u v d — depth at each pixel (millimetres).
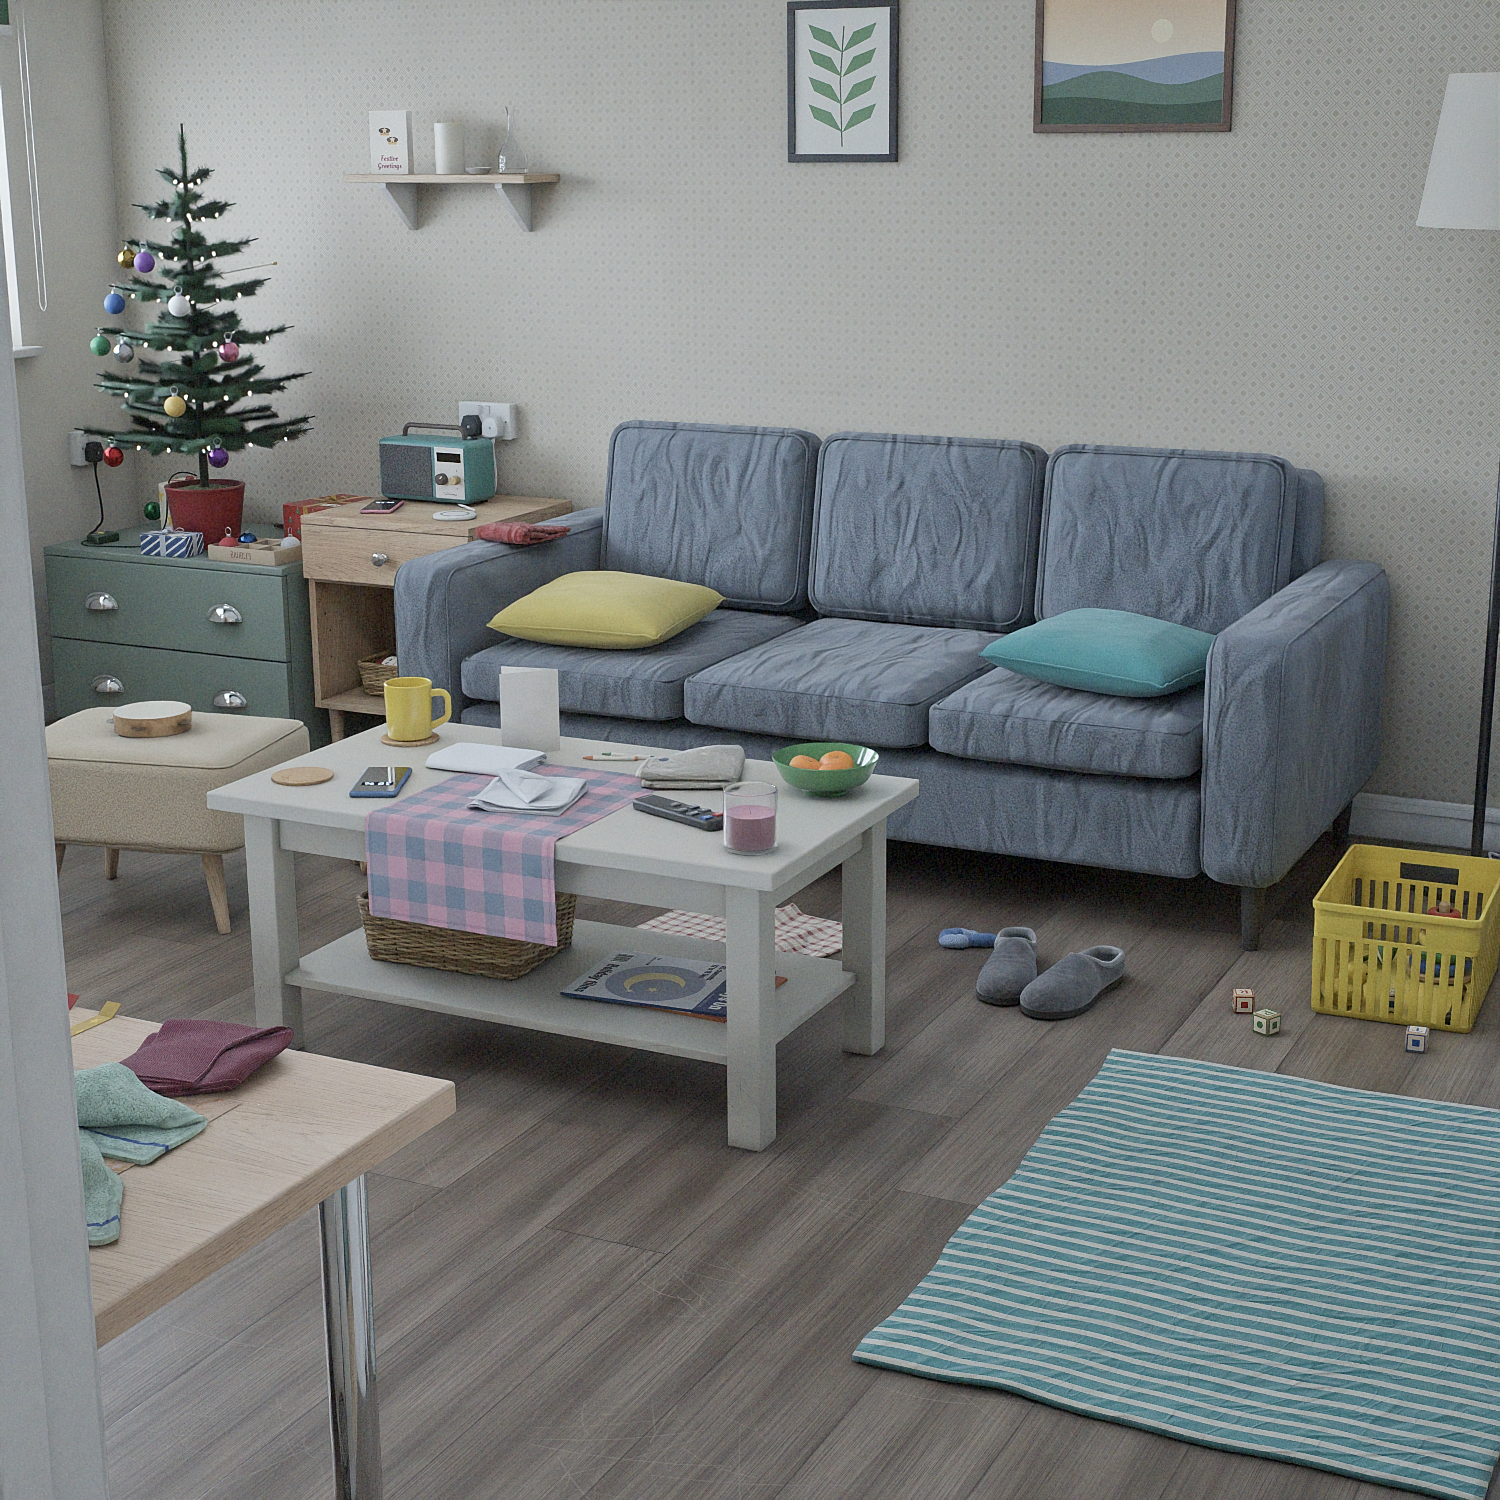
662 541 5302
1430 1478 2653
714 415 5520
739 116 5320
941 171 5140
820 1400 2848
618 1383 2890
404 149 5602
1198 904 4627
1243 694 4188
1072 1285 3108
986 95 5057
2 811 971
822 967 3894
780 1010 3708
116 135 6099
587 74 5464
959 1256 3180
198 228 5639
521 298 5677
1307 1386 2856
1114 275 5023
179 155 5606
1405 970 4249
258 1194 1702
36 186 5823
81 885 4799
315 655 5624
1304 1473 2686
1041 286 5099
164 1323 3043
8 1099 975
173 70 5974
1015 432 5201
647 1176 3455
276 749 4550
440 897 3631
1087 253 5038
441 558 4971
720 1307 3073
